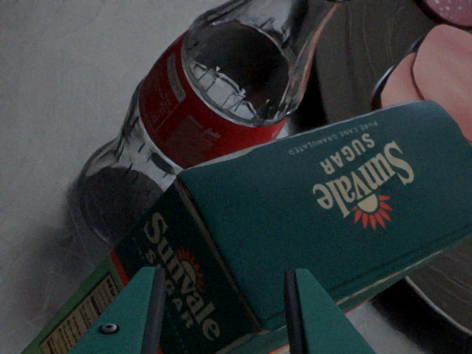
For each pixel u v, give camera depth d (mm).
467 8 560
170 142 298
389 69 502
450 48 528
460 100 509
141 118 307
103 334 143
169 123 294
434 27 531
